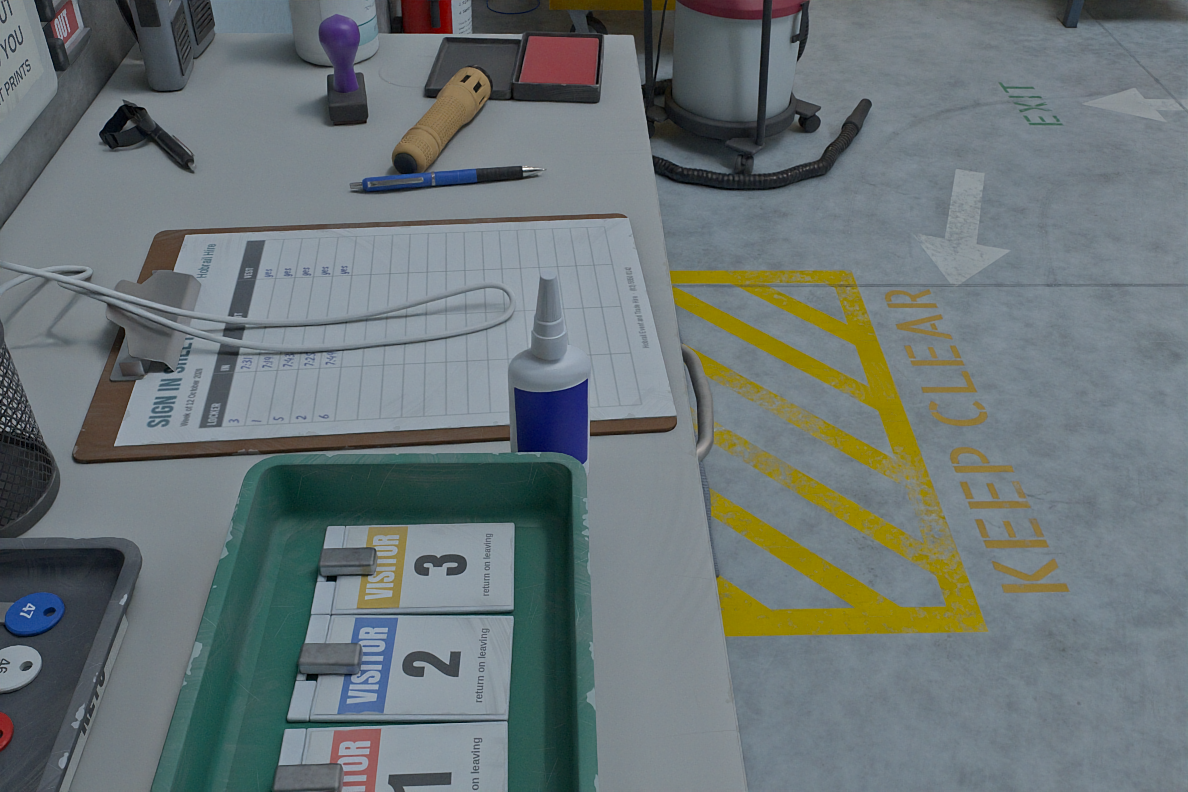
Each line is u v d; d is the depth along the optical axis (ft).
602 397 2.039
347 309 2.237
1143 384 7.008
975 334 7.384
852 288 7.773
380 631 1.605
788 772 4.853
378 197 2.608
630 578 1.724
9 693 1.523
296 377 2.067
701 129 9.034
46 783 1.355
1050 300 7.711
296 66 3.171
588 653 1.451
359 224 2.495
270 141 2.815
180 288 2.232
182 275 2.267
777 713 5.085
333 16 2.804
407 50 3.273
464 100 2.840
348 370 2.086
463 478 1.748
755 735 4.993
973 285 7.835
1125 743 4.995
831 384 6.943
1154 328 7.480
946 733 5.020
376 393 2.036
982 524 6.033
